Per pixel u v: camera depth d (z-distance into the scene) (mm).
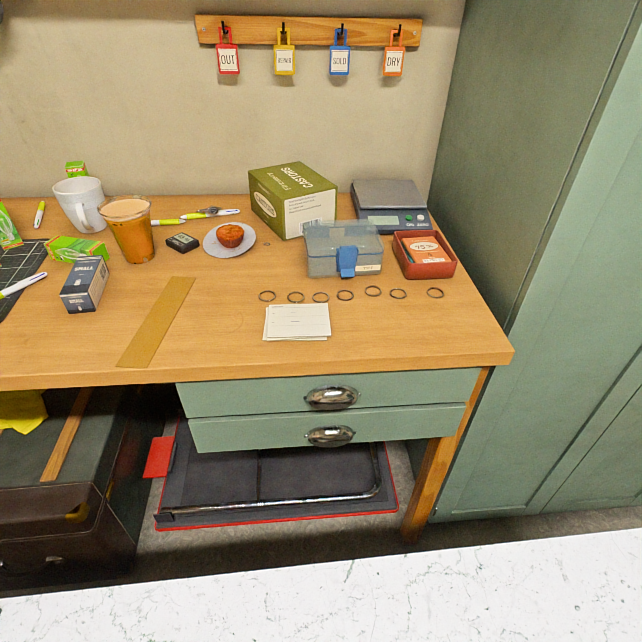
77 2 821
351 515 1199
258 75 930
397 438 819
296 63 922
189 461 1307
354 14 873
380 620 453
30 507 917
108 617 450
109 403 1140
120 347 651
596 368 856
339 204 1067
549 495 1218
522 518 1311
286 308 726
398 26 881
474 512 1250
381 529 1275
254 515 1184
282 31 833
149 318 704
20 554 993
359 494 1195
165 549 1217
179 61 900
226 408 711
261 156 1047
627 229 637
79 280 711
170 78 919
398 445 1503
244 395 693
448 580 485
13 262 822
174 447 1319
